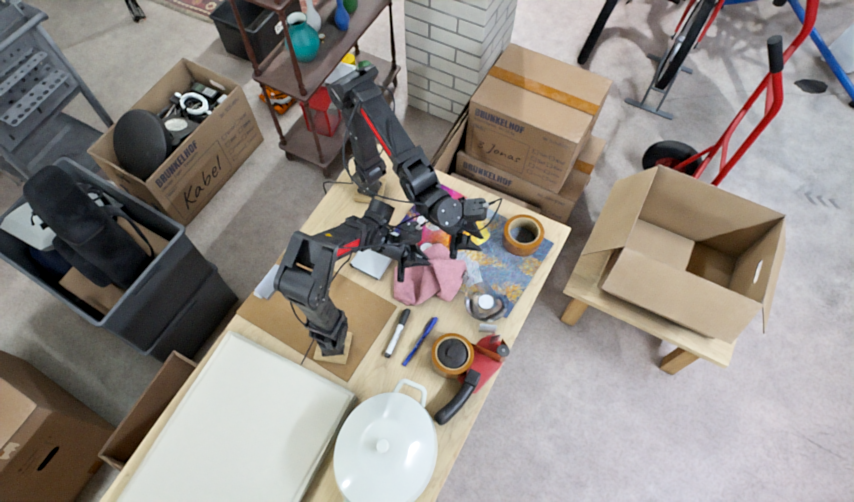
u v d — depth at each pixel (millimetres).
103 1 3148
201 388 1270
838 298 2177
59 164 1874
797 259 2259
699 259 1849
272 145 2621
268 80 2079
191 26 3014
